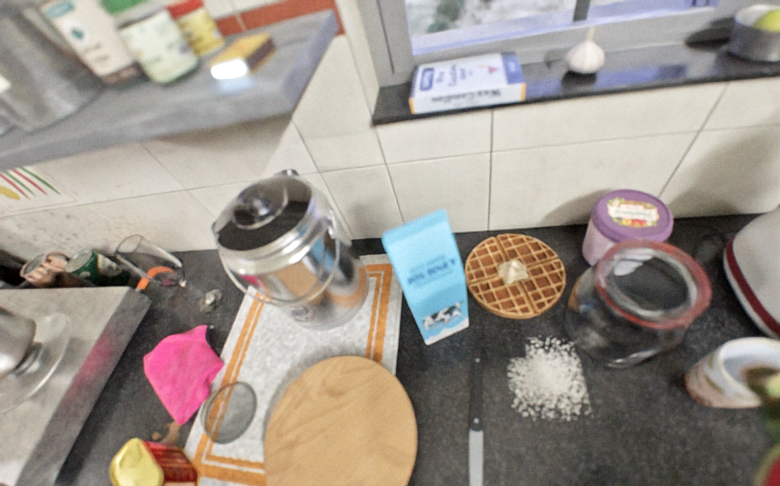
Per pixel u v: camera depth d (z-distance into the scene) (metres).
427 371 0.492
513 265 0.529
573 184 0.518
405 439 0.403
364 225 0.652
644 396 0.410
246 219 0.401
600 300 0.380
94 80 0.329
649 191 0.516
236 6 0.339
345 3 0.359
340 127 0.462
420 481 0.406
